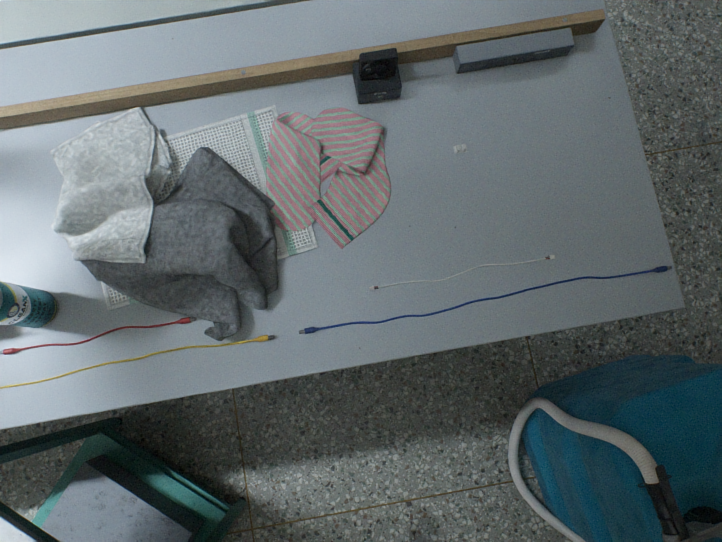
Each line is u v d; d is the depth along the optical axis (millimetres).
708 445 1010
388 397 1638
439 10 978
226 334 863
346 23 974
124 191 863
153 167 902
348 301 899
